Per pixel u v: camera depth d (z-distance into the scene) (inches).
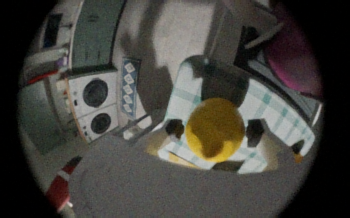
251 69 3.50
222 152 2.19
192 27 29.64
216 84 4.22
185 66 4.64
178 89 5.29
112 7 29.19
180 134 3.28
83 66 38.79
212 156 2.03
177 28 32.48
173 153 7.37
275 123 2.95
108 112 66.87
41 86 15.92
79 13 14.27
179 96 5.41
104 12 27.96
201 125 2.53
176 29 32.87
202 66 4.24
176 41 35.26
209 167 6.13
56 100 36.02
